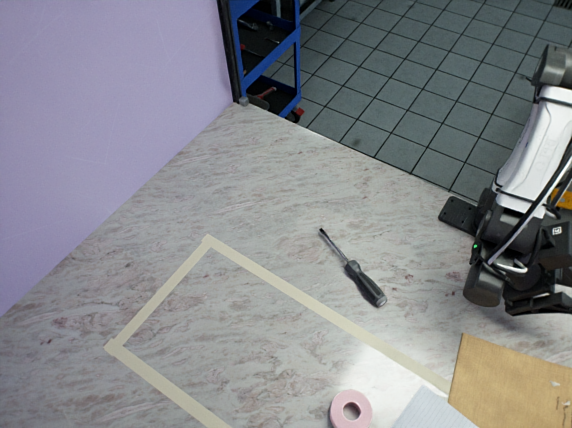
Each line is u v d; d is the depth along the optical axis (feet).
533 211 2.012
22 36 2.282
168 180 3.581
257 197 3.459
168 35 3.090
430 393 2.606
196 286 3.047
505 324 2.836
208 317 2.919
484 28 9.464
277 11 8.190
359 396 2.538
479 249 2.526
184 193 3.502
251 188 3.511
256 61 6.403
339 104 8.267
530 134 2.283
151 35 2.967
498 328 2.822
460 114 8.032
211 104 3.832
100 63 2.737
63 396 2.664
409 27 9.557
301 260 3.137
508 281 2.305
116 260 3.179
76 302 3.005
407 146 7.631
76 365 2.766
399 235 3.230
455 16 9.737
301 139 3.793
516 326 2.826
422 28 9.524
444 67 8.780
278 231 3.278
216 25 3.447
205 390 2.661
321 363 2.731
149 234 3.295
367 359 2.737
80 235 3.236
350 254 3.153
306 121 8.040
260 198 3.453
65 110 2.680
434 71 8.721
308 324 2.873
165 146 3.578
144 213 3.404
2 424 2.585
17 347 2.841
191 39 3.291
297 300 2.967
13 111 2.417
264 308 2.943
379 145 7.662
